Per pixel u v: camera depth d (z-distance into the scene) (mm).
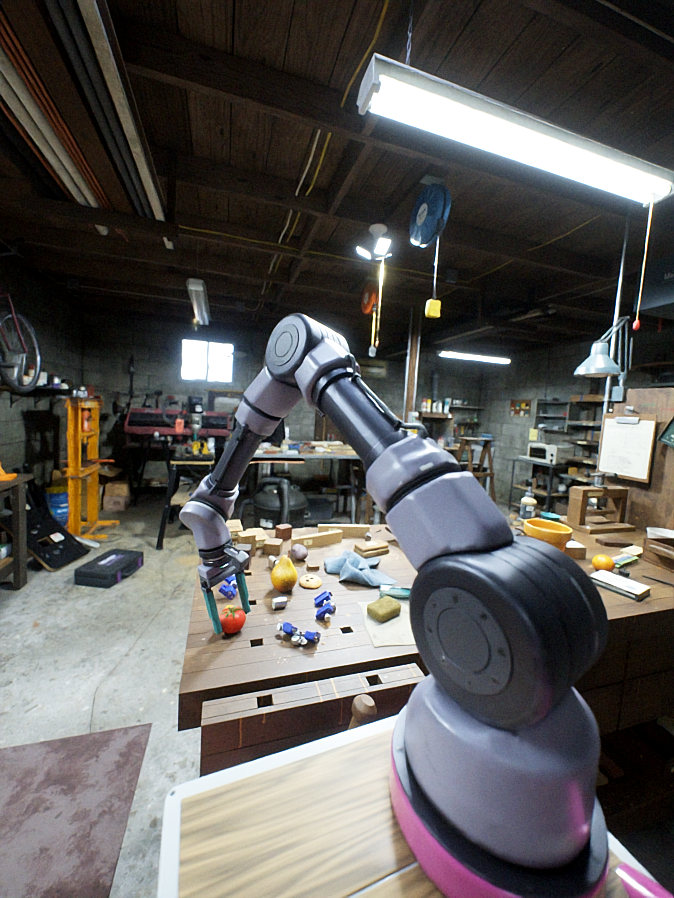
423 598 308
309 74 1319
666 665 1046
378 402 435
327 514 4269
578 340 4850
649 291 2139
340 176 1790
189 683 598
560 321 4133
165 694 1597
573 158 1097
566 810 244
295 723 566
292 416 5479
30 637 1920
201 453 3312
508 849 247
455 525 310
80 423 3166
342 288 3326
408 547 335
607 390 1782
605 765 1200
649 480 1612
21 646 1848
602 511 1603
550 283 3126
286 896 257
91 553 2989
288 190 1938
